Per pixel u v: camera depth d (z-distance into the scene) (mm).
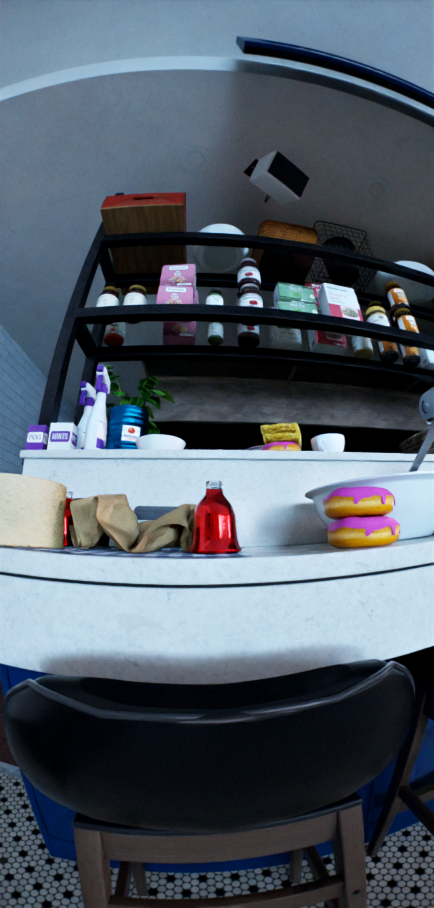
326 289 935
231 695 169
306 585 283
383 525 333
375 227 1147
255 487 692
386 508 352
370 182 907
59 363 730
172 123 684
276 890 140
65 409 2926
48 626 243
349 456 722
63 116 557
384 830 360
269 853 173
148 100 576
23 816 397
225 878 324
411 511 419
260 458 696
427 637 280
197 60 576
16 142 590
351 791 166
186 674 249
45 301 1550
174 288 868
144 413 874
